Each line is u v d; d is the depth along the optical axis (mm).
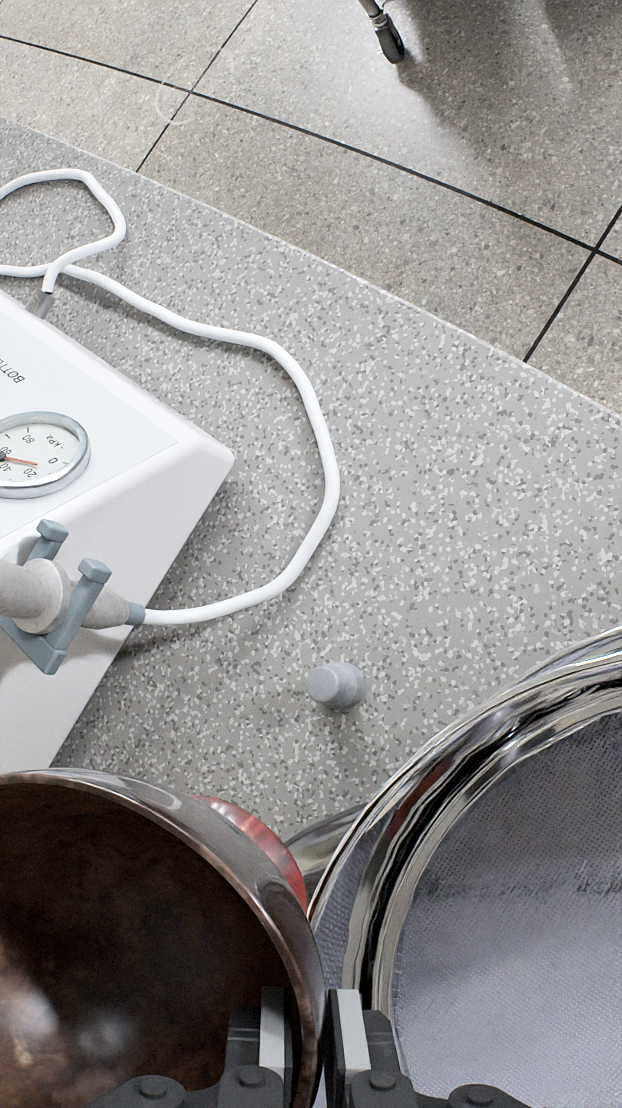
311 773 489
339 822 447
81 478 468
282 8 1792
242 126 1775
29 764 538
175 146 1854
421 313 506
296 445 529
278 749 501
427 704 466
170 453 488
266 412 543
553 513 452
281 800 495
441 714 461
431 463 488
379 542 494
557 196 1425
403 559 486
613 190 1380
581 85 1434
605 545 437
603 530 438
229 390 559
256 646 519
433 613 473
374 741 476
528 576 452
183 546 555
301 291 547
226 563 538
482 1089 155
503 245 1457
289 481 527
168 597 554
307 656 503
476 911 318
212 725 524
